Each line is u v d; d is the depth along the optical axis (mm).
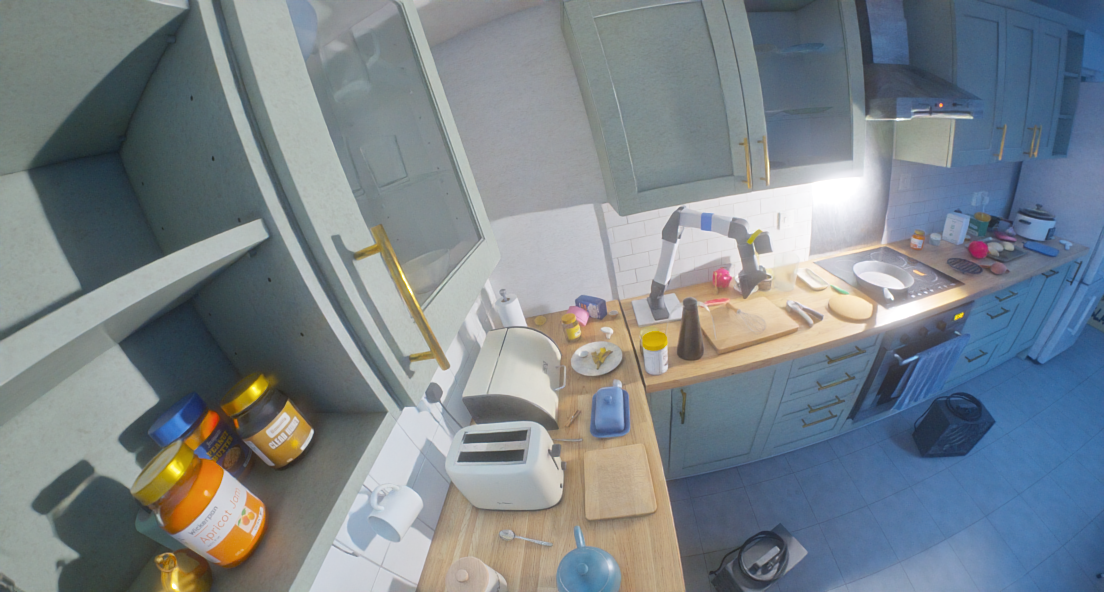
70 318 59
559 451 626
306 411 328
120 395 162
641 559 478
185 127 152
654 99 745
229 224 199
